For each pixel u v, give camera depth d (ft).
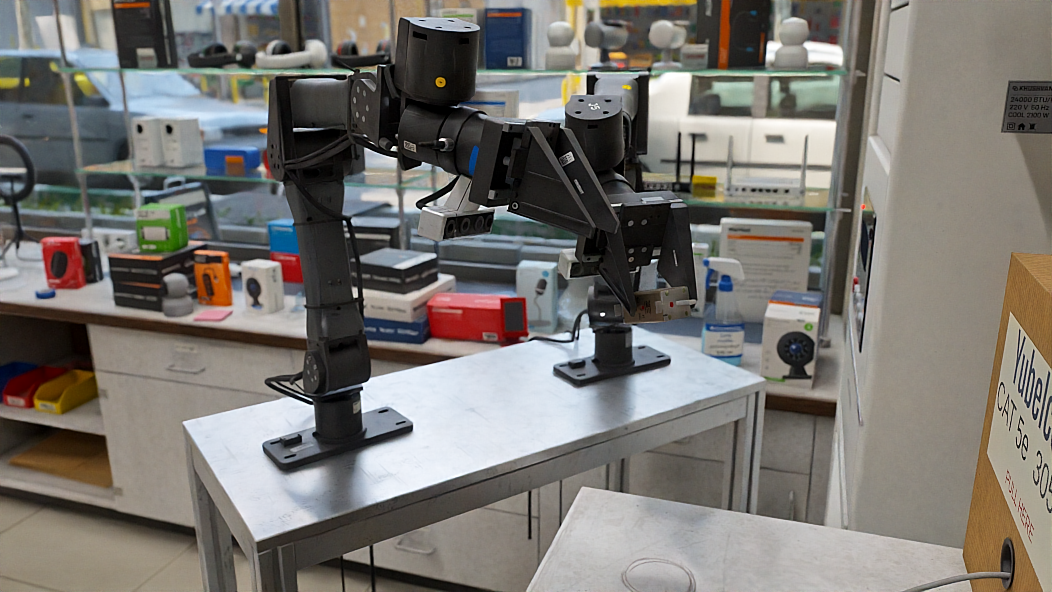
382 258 6.917
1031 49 2.895
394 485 3.242
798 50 6.373
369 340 6.784
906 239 3.190
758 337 6.776
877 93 4.481
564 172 2.233
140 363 7.621
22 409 8.664
